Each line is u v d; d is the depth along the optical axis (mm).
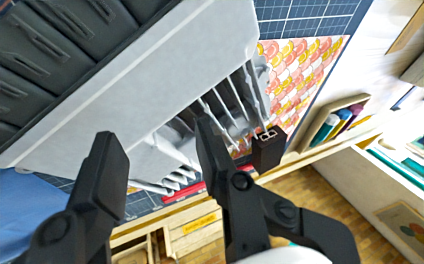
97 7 66
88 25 70
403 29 236
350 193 2289
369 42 226
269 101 207
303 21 158
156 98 106
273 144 252
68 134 99
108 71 82
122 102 99
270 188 2492
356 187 2188
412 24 235
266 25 145
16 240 211
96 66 79
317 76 224
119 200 75
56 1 62
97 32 72
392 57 280
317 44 183
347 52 222
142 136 123
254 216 55
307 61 196
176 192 296
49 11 63
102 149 70
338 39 191
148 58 88
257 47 155
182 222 1724
